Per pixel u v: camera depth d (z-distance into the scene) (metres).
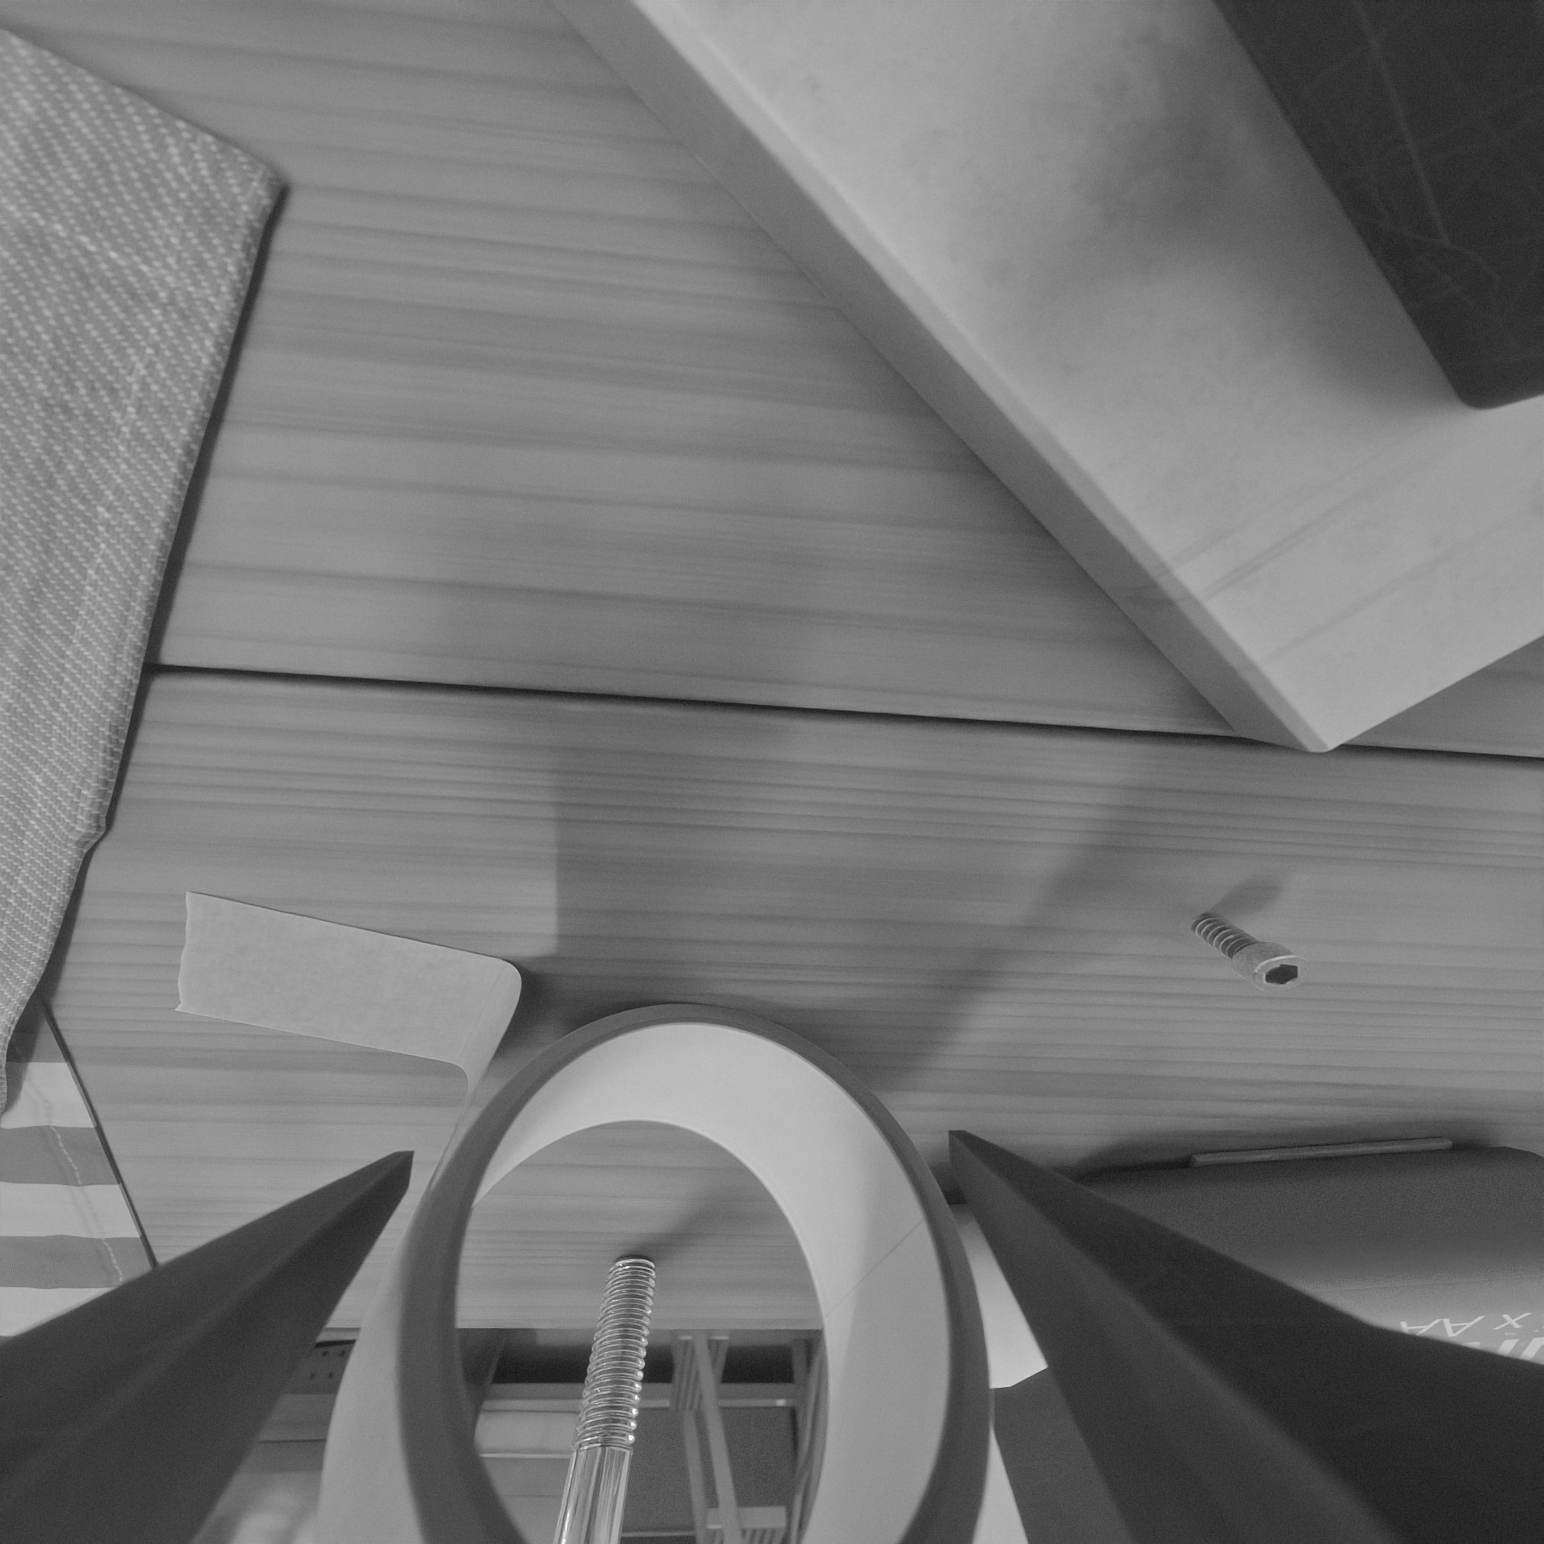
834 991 0.101
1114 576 0.070
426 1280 0.052
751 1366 1.525
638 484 0.070
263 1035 0.100
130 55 0.055
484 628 0.076
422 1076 0.105
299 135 0.057
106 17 0.054
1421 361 0.056
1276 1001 0.105
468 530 0.071
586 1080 0.089
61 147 0.055
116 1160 0.111
